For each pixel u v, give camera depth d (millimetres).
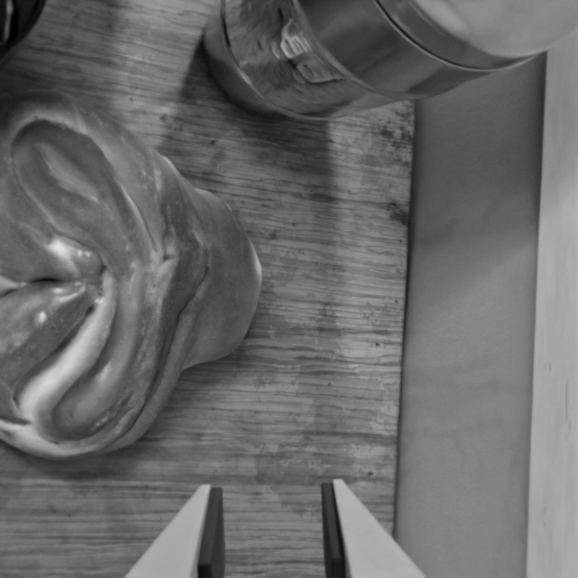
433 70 366
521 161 478
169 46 494
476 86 515
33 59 465
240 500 495
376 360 532
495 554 467
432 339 526
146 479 476
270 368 506
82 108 434
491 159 498
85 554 462
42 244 411
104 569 465
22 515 452
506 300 477
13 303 415
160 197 439
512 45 346
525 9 343
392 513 531
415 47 352
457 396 503
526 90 480
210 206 457
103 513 467
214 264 452
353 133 534
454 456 500
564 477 424
